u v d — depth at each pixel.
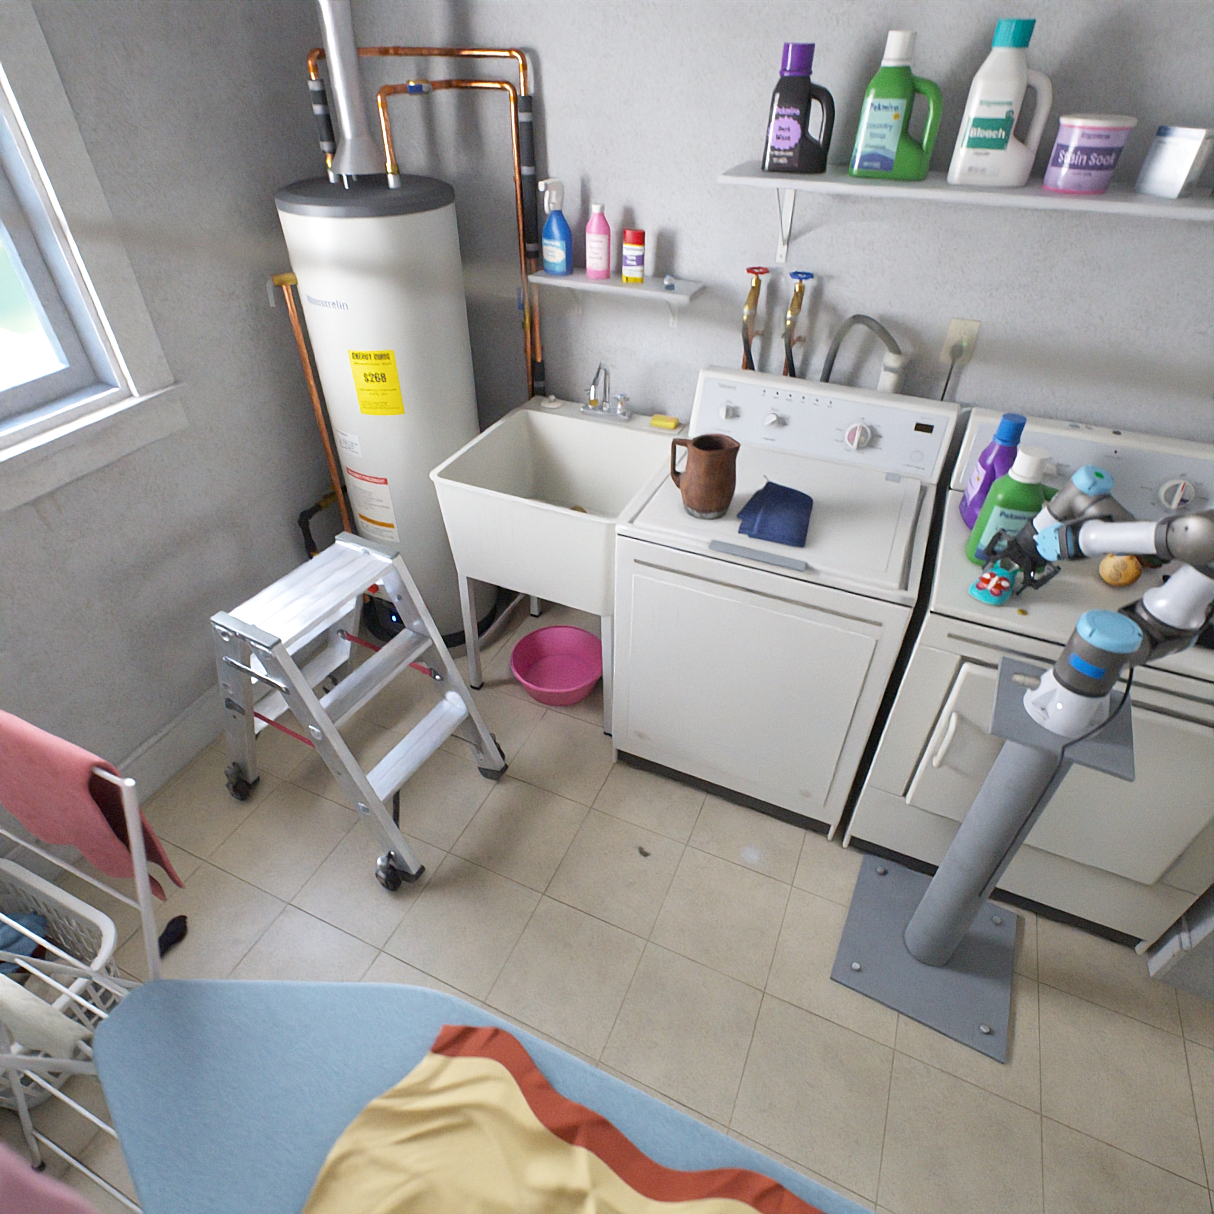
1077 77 1.532
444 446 2.253
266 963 1.816
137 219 1.755
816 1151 1.516
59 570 1.801
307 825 2.128
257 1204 0.758
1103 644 1.162
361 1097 0.833
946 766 1.688
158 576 2.058
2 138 1.506
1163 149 1.439
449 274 0.173
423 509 2.339
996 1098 1.593
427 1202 0.749
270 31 1.943
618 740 2.198
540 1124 0.796
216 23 1.807
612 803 2.192
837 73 1.694
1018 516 1.507
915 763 1.760
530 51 1.936
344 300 1.929
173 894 1.959
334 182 1.980
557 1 1.846
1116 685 1.431
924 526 1.725
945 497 1.899
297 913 1.918
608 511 2.456
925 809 1.792
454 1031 0.873
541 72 1.954
